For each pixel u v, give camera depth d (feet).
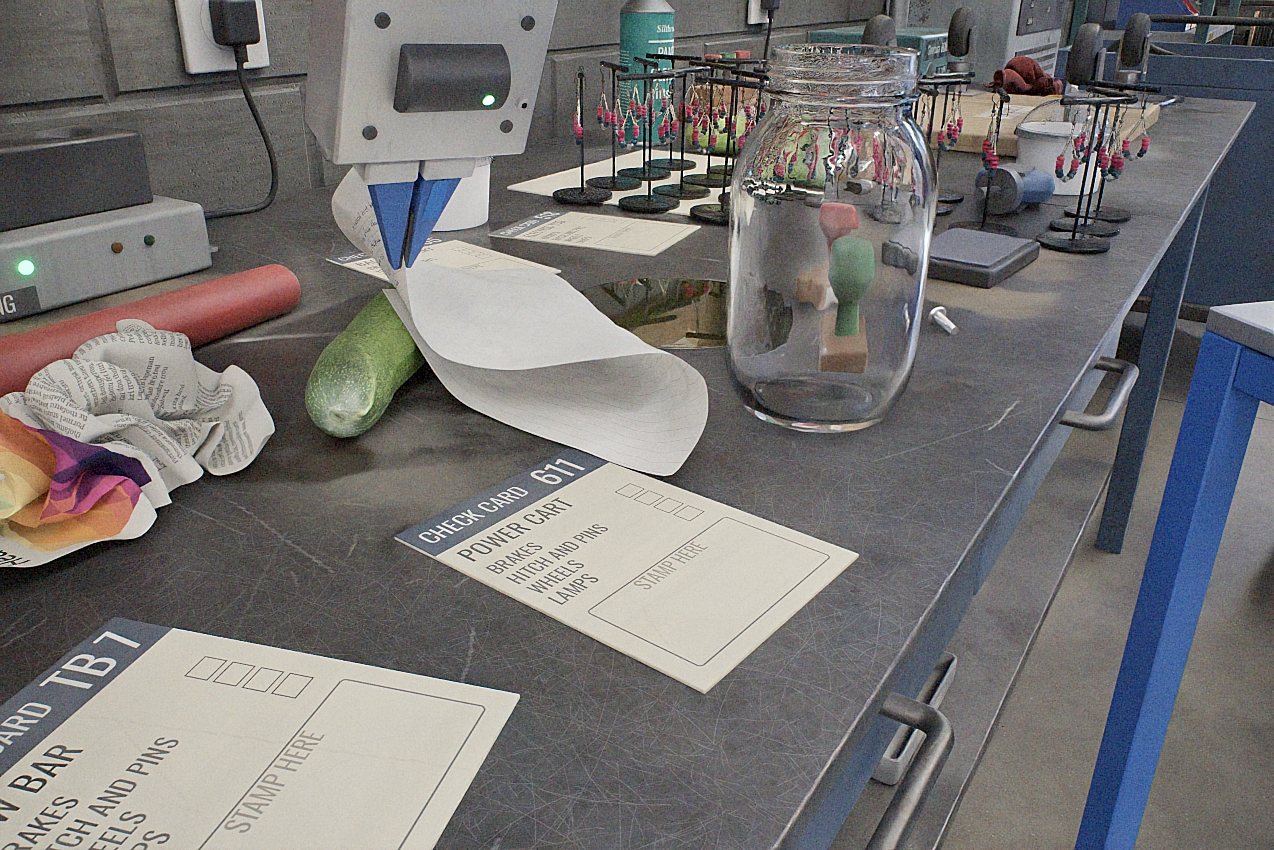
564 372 1.868
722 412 1.722
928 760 1.410
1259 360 2.103
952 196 3.289
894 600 1.219
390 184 1.499
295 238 2.750
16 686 1.056
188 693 1.041
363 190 1.668
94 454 1.288
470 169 1.549
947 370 1.915
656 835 0.886
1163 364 6.394
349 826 0.885
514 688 1.063
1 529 1.331
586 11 4.388
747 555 1.298
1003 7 6.868
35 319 2.115
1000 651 4.890
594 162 3.845
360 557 1.291
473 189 2.834
